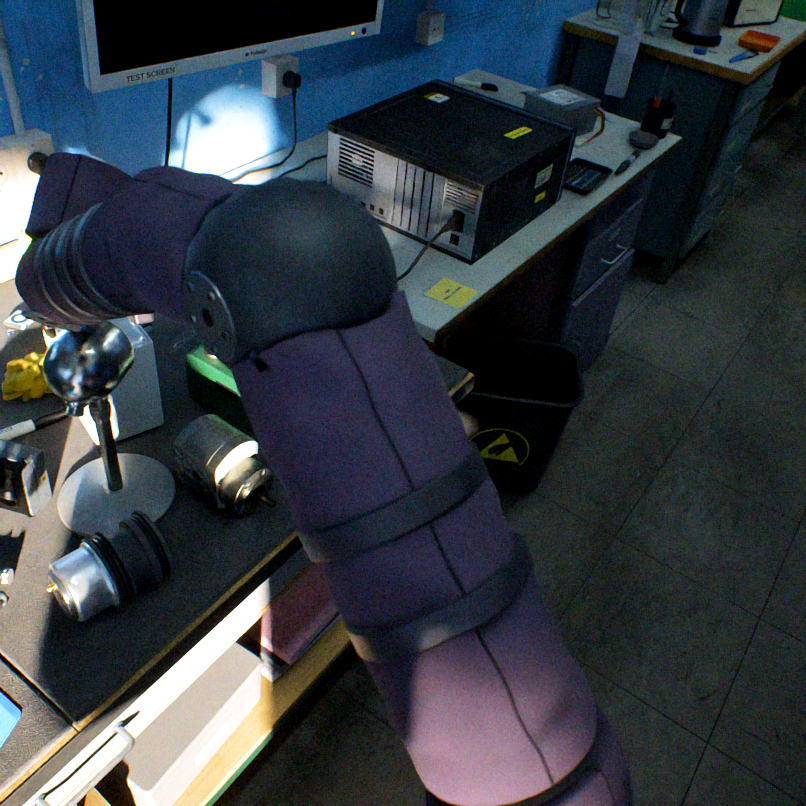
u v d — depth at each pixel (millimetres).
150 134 1570
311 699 1710
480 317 2396
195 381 1186
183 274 373
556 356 2164
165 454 1132
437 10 2164
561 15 2846
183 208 382
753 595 2044
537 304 2248
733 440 2502
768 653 1915
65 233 505
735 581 2073
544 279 2192
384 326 346
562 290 2121
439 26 2162
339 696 1722
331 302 334
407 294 1473
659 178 3001
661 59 2738
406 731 361
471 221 1524
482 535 352
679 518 2224
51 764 812
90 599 875
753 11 3022
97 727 854
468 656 341
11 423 1148
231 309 332
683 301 3108
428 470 342
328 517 344
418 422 346
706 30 2759
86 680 866
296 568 1218
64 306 565
